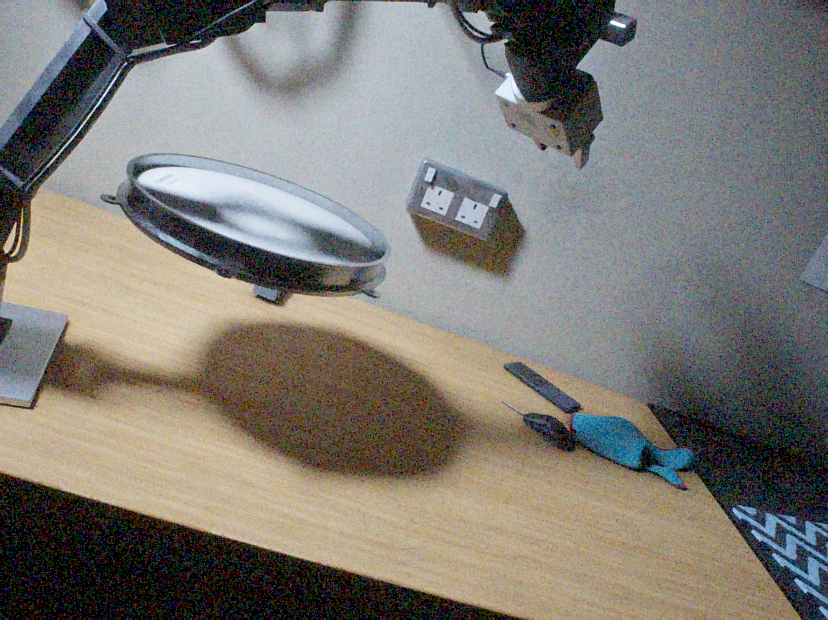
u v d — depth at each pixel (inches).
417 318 43.62
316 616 53.32
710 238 42.34
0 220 19.82
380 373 33.59
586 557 25.78
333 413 28.27
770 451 46.51
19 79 36.95
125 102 37.69
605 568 25.59
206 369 27.49
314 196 30.21
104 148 38.62
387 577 20.58
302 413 27.31
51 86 19.28
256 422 25.44
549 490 29.45
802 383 46.82
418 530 23.30
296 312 36.42
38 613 42.04
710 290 43.73
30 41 36.22
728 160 40.44
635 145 39.86
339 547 20.97
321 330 35.55
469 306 43.44
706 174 40.72
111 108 37.78
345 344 35.12
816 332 45.29
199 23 19.43
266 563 20.01
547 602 22.43
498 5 23.16
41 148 19.96
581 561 25.41
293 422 26.45
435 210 39.21
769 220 42.04
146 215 21.19
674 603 25.21
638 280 43.24
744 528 33.57
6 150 19.60
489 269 42.52
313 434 26.23
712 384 46.51
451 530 24.04
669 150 40.06
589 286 43.26
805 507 39.42
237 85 37.61
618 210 41.38
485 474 28.57
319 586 22.33
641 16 37.09
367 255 25.90
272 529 20.53
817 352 45.90
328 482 23.80
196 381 26.38
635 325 44.48
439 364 37.61
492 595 21.69
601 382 46.06
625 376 45.96
